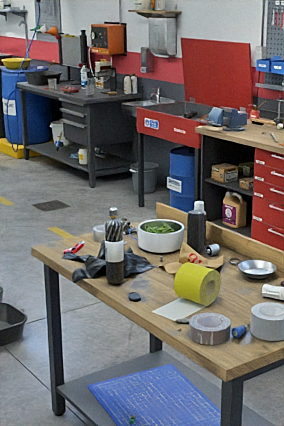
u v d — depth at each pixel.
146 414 3.088
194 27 6.348
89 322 4.319
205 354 2.197
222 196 5.805
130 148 7.598
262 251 2.891
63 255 3.014
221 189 5.778
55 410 3.367
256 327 2.290
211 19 6.141
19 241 5.699
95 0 7.607
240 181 5.386
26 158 8.343
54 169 7.916
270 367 2.273
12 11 8.825
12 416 3.384
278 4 5.429
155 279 2.759
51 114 8.686
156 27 6.593
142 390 3.271
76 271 2.791
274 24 5.502
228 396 2.199
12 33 9.439
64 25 8.258
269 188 4.982
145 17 6.810
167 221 3.157
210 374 3.731
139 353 3.950
